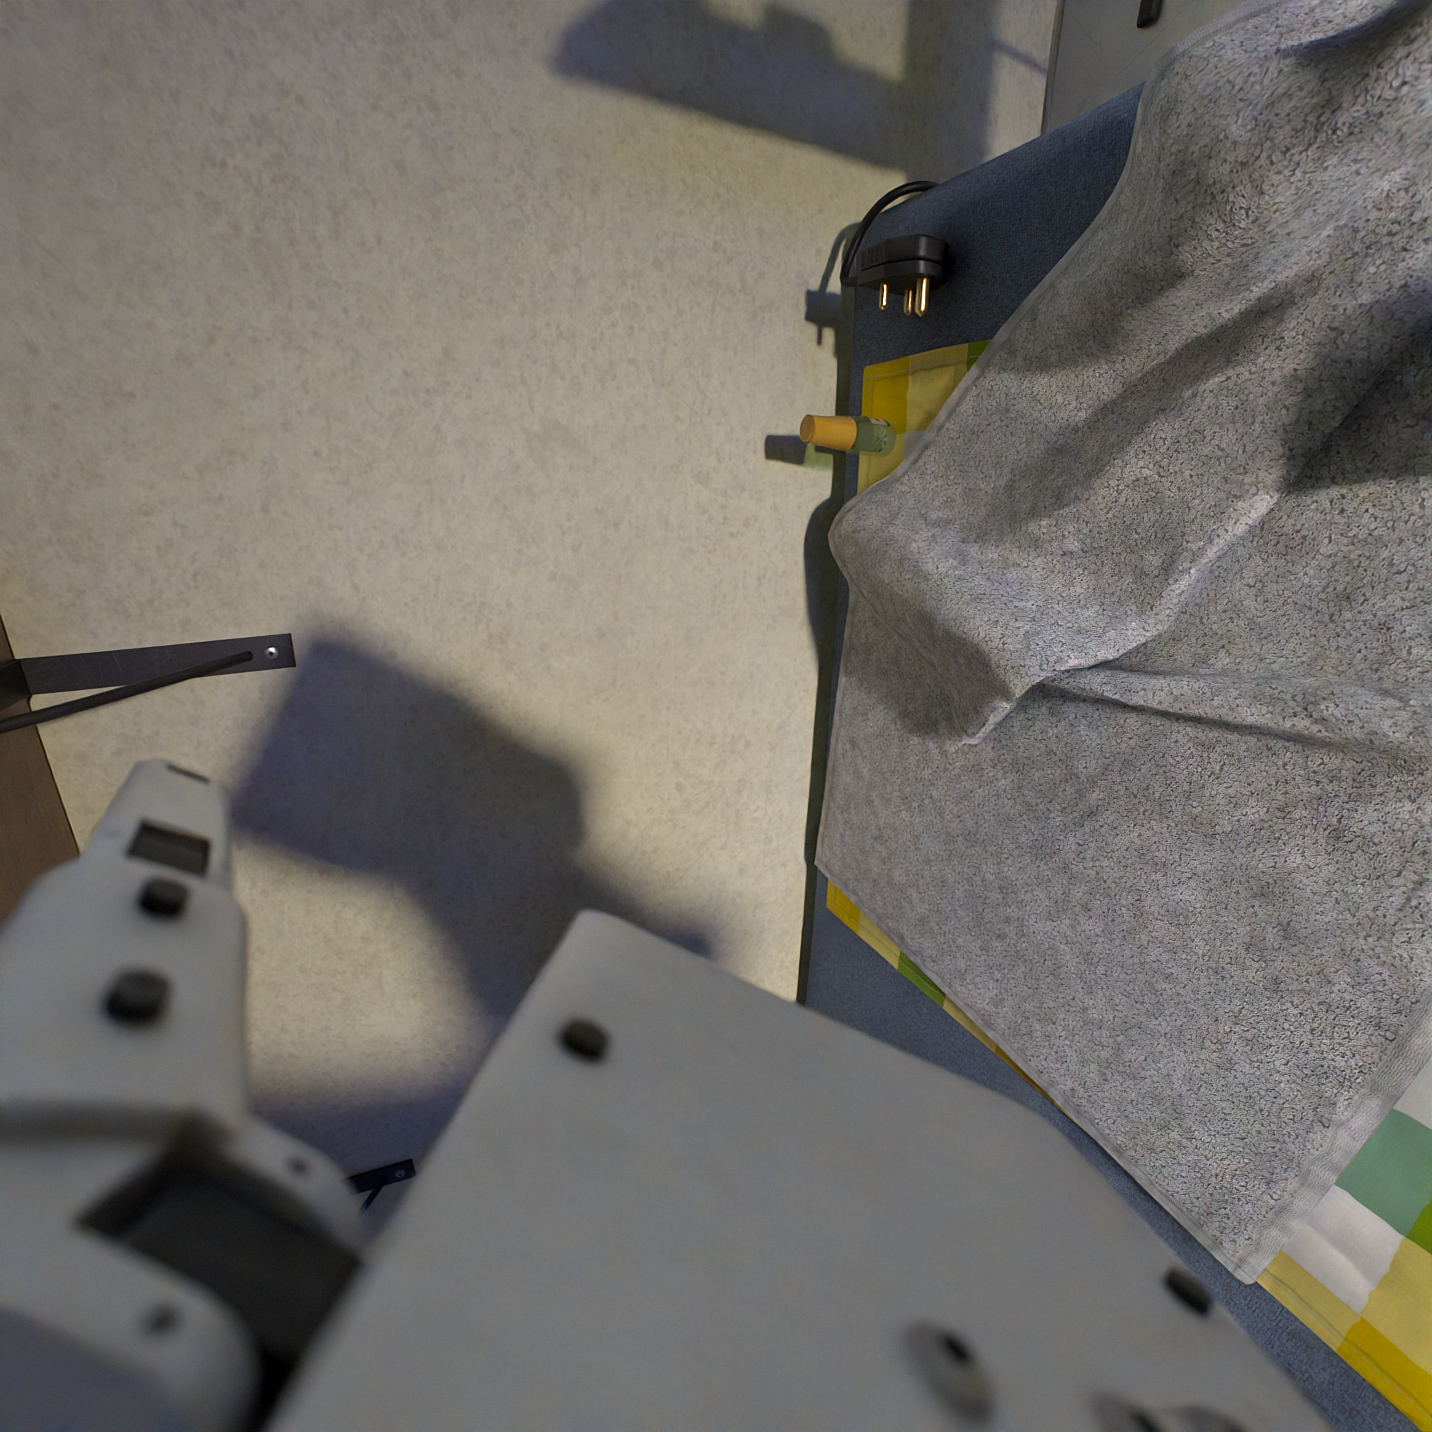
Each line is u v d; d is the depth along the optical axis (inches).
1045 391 12.53
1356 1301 9.55
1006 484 13.75
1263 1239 10.51
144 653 13.26
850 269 17.98
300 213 12.25
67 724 13.05
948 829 16.82
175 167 11.20
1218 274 8.47
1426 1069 8.49
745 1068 2.69
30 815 12.11
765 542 19.50
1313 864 9.42
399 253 13.27
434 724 16.87
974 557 14.13
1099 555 11.69
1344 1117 9.29
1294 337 8.22
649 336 16.25
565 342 15.43
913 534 15.43
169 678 12.27
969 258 13.72
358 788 16.45
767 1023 3.32
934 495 15.62
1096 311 10.42
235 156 11.52
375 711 16.11
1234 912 10.60
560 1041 2.19
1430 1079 8.47
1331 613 8.83
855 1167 2.28
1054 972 14.26
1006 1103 3.80
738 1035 3.00
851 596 19.03
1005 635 12.38
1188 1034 11.51
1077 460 11.98
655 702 19.49
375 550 15.02
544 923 20.04
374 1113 19.32
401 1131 19.94
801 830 23.43
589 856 20.04
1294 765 9.53
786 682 21.29
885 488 16.87
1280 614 9.46
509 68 12.98
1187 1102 11.59
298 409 13.39
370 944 17.76
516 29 12.81
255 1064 17.17
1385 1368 9.36
